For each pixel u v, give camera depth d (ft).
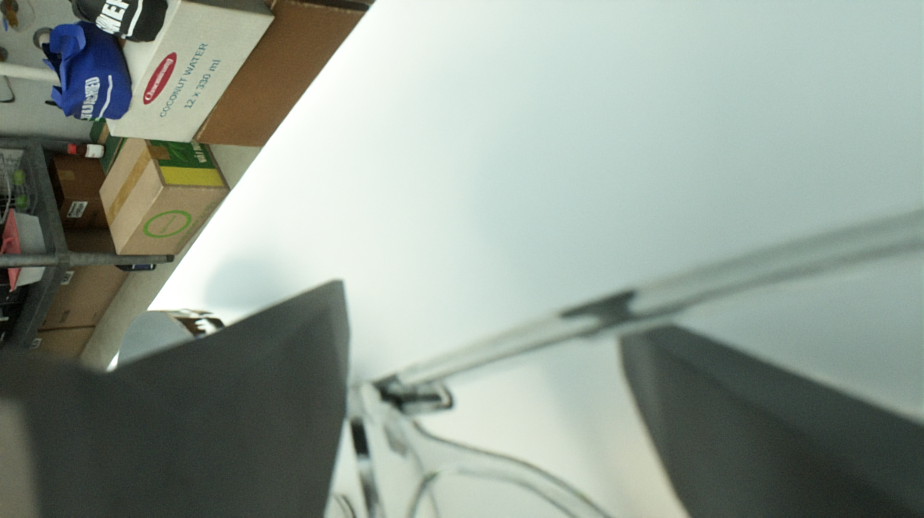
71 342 7.441
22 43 5.438
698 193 0.300
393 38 0.436
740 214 0.291
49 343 7.290
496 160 0.370
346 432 0.410
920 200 0.259
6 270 5.645
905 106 0.263
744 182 0.290
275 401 0.227
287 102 3.858
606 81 0.329
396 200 0.426
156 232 5.031
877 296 0.265
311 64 3.663
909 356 0.261
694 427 0.216
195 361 0.219
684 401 0.217
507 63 0.368
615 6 0.329
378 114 0.443
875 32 0.269
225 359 0.219
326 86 0.490
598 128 0.330
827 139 0.275
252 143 4.071
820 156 0.276
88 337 7.468
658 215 0.310
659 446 0.243
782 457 0.181
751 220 0.288
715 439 0.206
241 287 0.582
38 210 5.656
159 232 5.044
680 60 0.308
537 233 0.350
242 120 3.867
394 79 0.433
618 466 0.325
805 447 0.172
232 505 0.195
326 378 0.273
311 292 0.301
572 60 0.342
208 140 3.922
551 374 0.346
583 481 0.337
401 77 0.428
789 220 0.281
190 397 0.191
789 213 0.281
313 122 0.501
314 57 3.626
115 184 5.311
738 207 0.291
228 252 0.604
